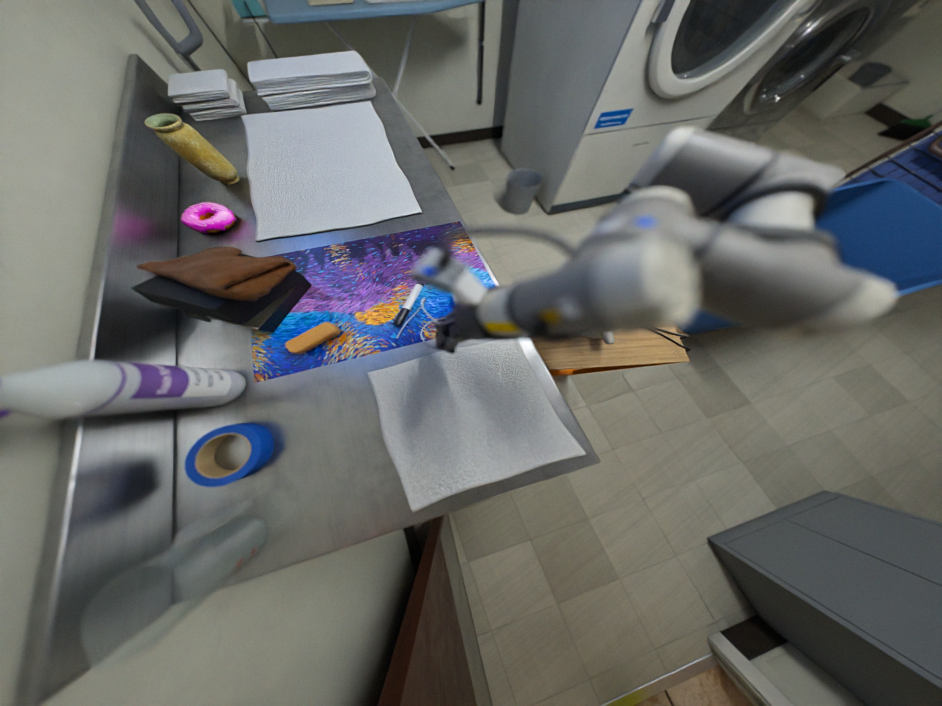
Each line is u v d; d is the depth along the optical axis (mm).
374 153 648
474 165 1973
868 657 638
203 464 351
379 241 538
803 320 144
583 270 122
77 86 481
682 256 113
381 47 1411
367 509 349
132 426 338
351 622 568
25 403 221
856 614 680
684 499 1112
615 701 866
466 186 1876
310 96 710
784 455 1195
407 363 429
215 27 1197
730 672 858
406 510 350
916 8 1993
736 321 171
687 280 116
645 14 814
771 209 195
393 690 415
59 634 232
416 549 988
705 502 1110
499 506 1084
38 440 277
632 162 1463
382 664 602
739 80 1134
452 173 1930
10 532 241
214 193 583
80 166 429
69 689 237
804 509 1060
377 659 594
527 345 453
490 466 370
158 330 418
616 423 1233
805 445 1215
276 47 1309
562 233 1716
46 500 267
